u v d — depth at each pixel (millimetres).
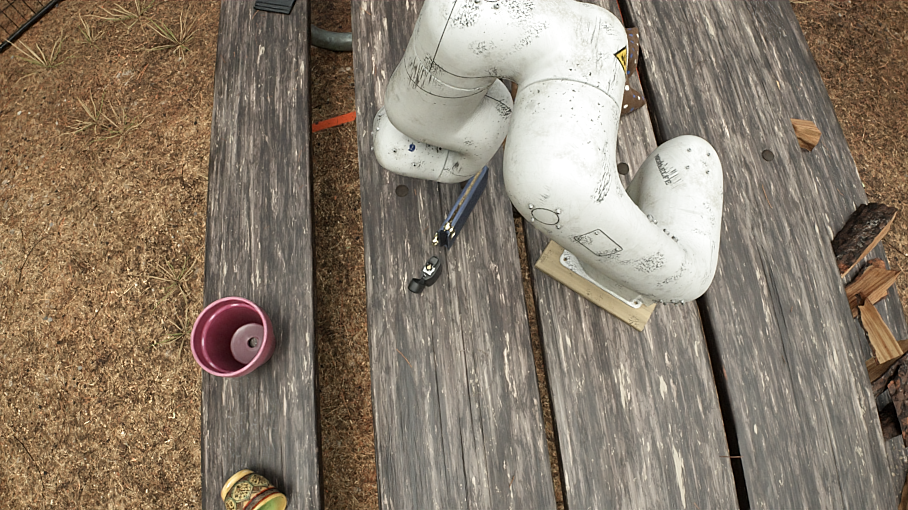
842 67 1791
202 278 1551
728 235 791
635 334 744
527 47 375
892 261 1563
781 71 1257
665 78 878
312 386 1027
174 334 1486
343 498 1365
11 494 1348
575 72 368
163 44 1820
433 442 701
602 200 363
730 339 742
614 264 425
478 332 746
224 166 1176
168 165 1668
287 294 1084
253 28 1296
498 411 713
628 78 877
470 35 371
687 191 494
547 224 385
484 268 776
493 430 705
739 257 780
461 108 456
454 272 774
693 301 759
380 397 718
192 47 1813
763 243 787
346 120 1716
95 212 1619
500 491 681
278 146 1191
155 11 1869
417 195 811
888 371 969
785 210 803
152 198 1633
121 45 1823
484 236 791
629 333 745
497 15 365
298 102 1227
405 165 577
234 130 1204
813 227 795
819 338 741
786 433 700
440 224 797
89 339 1492
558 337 744
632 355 735
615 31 388
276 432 1000
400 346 740
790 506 669
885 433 949
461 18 367
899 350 940
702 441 699
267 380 1031
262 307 1076
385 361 733
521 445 699
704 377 725
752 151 835
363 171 825
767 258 779
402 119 494
